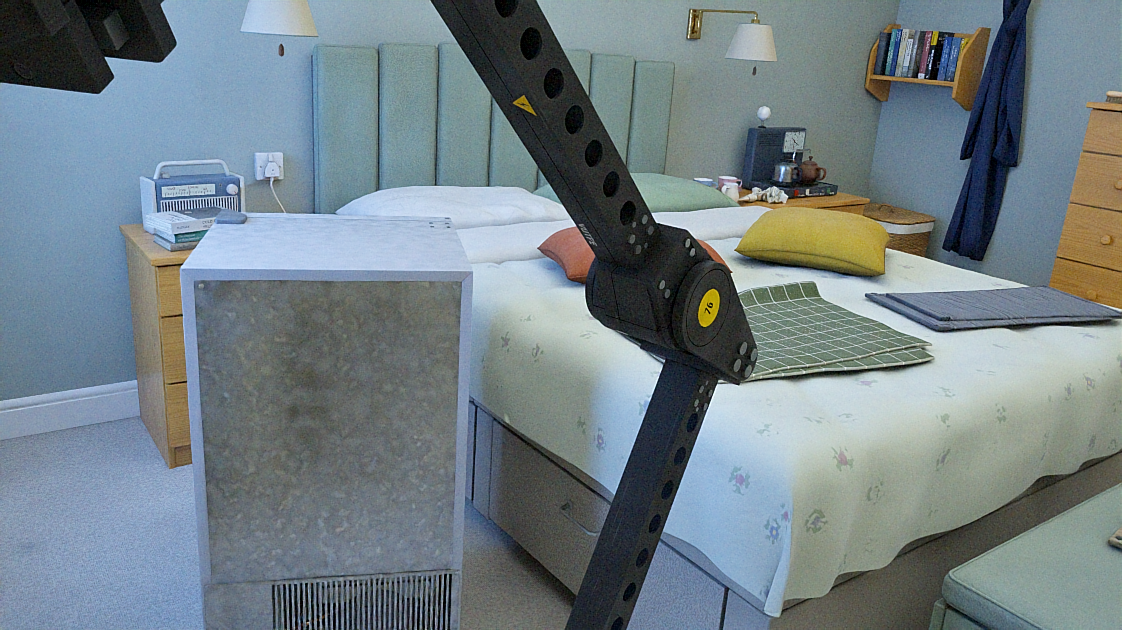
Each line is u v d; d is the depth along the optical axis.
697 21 3.698
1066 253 3.496
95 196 2.586
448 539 1.690
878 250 2.456
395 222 1.865
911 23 4.408
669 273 0.562
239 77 2.724
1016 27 3.899
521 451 2.077
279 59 2.778
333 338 1.523
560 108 0.469
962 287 2.458
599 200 0.514
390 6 2.936
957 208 4.180
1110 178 3.333
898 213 4.326
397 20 2.963
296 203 2.941
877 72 4.404
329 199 2.926
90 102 2.510
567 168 0.496
